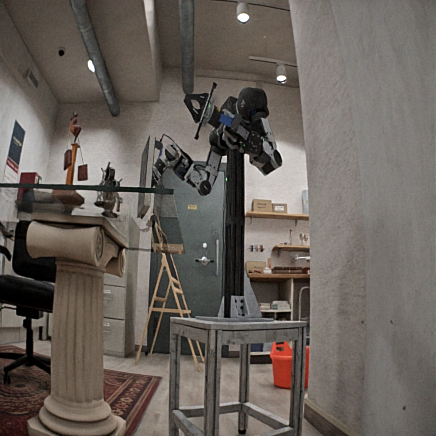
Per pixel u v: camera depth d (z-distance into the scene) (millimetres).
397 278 803
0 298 1378
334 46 1284
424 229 680
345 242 1203
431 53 603
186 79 4180
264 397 1929
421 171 697
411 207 747
